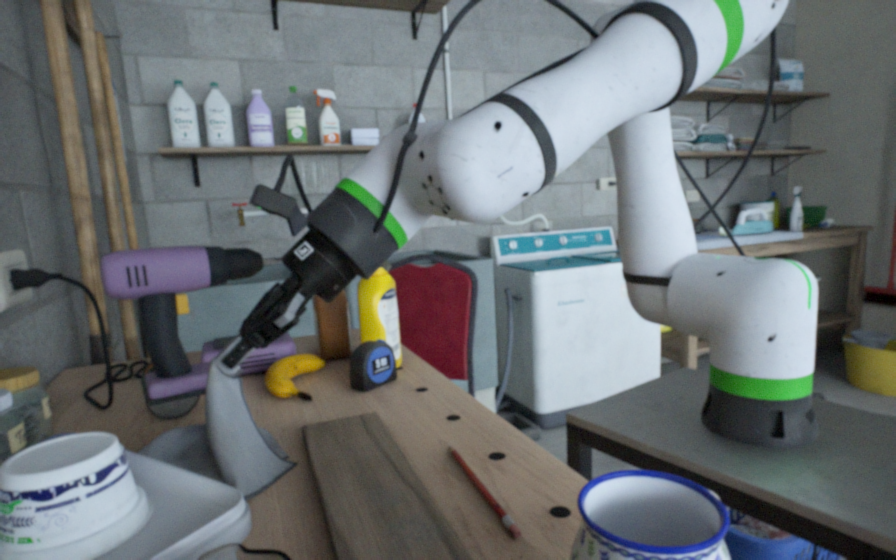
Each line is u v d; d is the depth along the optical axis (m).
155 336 0.649
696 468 0.713
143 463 0.422
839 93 3.509
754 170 3.738
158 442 0.604
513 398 2.867
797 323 0.722
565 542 0.429
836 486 0.639
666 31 0.575
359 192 0.589
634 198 0.870
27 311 0.887
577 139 0.543
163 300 0.647
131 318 1.381
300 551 0.435
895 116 3.239
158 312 0.645
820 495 0.622
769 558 1.373
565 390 2.668
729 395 0.775
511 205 0.535
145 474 0.422
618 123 0.596
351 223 0.582
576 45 3.057
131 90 2.250
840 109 3.514
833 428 0.788
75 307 1.150
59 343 1.019
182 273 0.647
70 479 0.325
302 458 0.598
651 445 0.769
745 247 2.998
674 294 0.843
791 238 3.077
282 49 2.457
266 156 2.489
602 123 0.564
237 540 0.338
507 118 0.510
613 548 0.287
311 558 0.426
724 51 0.613
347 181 0.603
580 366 2.686
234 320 1.902
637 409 0.897
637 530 0.360
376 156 0.608
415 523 0.435
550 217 3.130
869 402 2.812
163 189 2.341
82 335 1.176
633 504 0.352
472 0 0.554
